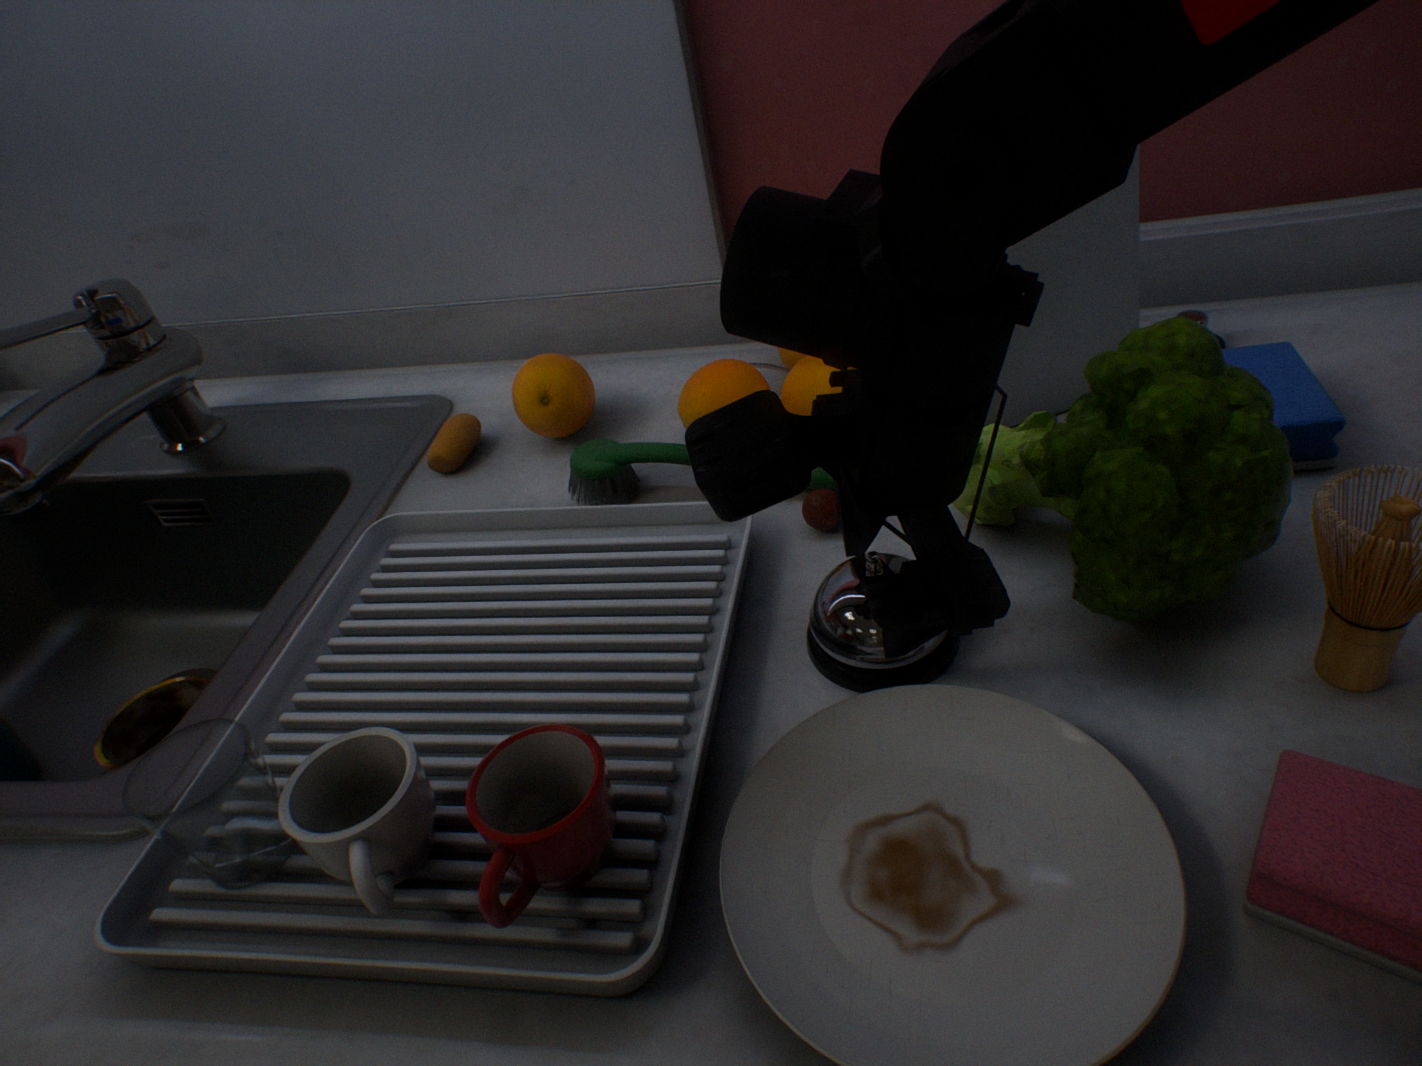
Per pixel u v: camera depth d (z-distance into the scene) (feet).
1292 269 2.420
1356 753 1.513
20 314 3.182
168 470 2.819
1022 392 2.237
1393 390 2.135
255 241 2.863
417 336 2.965
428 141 2.582
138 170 2.786
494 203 2.658
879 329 1.284
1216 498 1.542
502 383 2.885
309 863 1.646
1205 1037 1.258
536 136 2.523
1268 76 2.229
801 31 2.316
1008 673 1.734
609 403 2.691
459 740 1.788
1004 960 1.346
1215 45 0.969
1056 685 1.697
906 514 1.542
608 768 1.678
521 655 1.927
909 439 1.390
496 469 2.537
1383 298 2.397
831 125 2.434
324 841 1.439
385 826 1.466
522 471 2.508
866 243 1.209
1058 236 2.093
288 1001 1.515
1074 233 2.097
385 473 2.606
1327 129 2.278
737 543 2.112
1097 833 1.445
